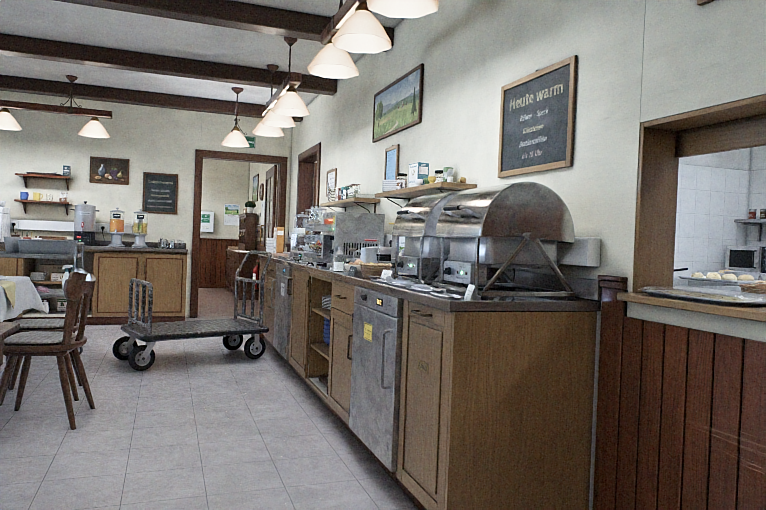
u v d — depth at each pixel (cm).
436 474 217.8
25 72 629.2
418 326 236.5
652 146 213.2
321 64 362.2
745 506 168.8
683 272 624.1
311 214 763.9
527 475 219.1
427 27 394.0
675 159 221.3
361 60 529.0
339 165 586.4
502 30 304.2
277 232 583.6
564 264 250.9
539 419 220.2
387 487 267.8
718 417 177.7
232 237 1223.2
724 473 175.3
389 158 450.9
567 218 228.2
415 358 238.3
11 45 506.7
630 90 218.2
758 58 171.2
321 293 421.1
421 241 267.3
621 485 213.9
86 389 363.8
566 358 223.6
